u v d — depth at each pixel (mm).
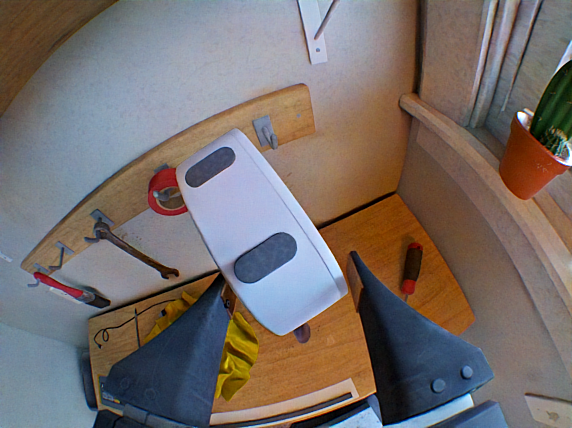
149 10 104
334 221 505
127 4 89
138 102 175
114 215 250
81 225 231
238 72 196
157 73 161
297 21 163
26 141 117
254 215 94
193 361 58
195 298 436
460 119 208
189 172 102
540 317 125
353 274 98
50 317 405
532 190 118
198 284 453
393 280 370
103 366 357
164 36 133
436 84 212
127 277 396
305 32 174
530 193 122
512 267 187
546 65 67
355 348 321
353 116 291
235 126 230
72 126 148
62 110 128
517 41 81
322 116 277
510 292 193
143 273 406
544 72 73
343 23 173
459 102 194
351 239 437
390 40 197
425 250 382
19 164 126
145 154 219
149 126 203
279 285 90
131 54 131
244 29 158
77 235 239
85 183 208
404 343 54
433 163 326
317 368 315
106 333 415
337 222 465
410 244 372
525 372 133
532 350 130
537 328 128
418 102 258
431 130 254
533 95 101
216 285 95
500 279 217
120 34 109
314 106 261
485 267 254
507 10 61
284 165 326
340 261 417
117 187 222
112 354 377
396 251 399
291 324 100
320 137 306
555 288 91
